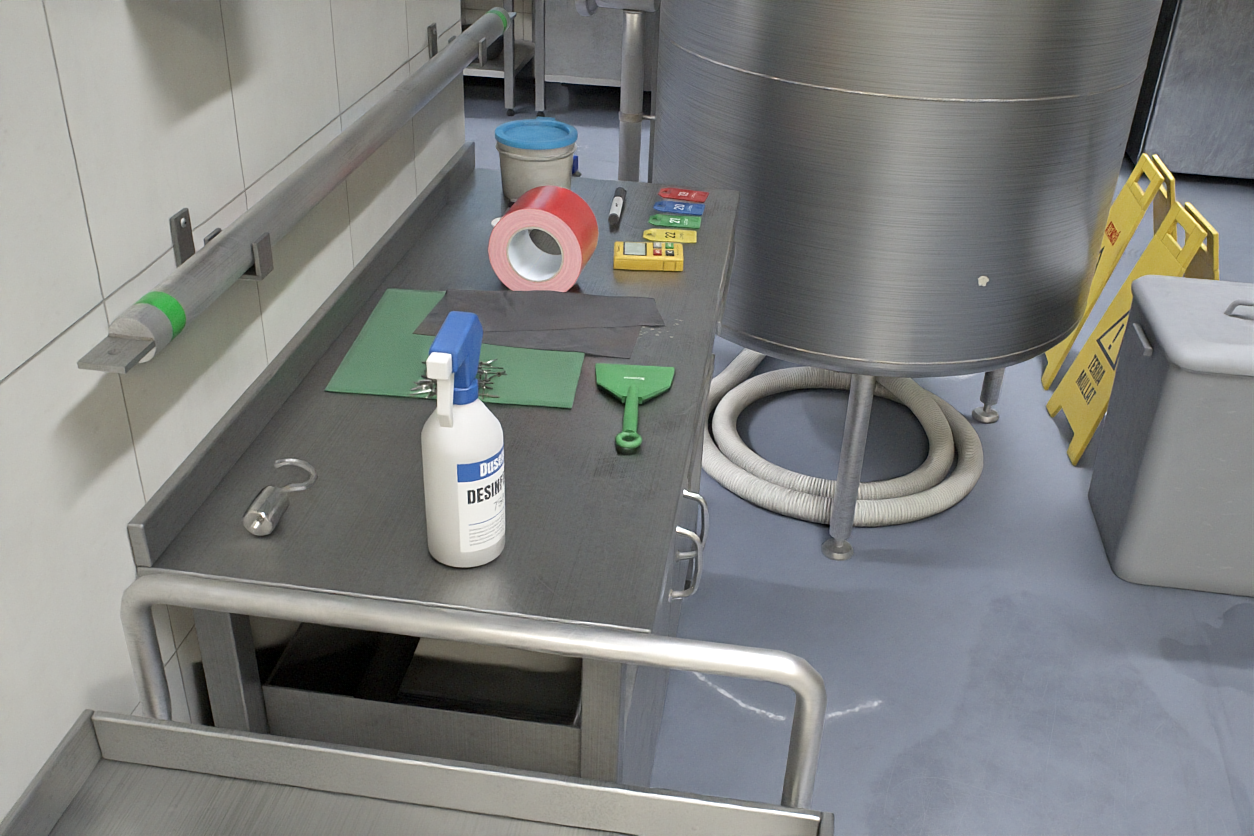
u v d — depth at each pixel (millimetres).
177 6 1106
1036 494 2866
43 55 917
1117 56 2158
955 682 2289
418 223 1854
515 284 1675
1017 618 2462
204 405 1245
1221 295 2515
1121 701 2261
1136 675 2325
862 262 2248
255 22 1268
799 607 2466
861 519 2688
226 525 1197
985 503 2825
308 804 973
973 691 2269
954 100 2079
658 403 1443
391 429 1368
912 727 2181
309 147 1446
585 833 959
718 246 1881
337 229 1567
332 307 1530
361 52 1585
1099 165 2283
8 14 871
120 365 934
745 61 2186
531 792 949
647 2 2591
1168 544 2508
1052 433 3120
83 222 994
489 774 945
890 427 3114
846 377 3243
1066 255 2345
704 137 2331
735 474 2787
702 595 2487
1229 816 2027
